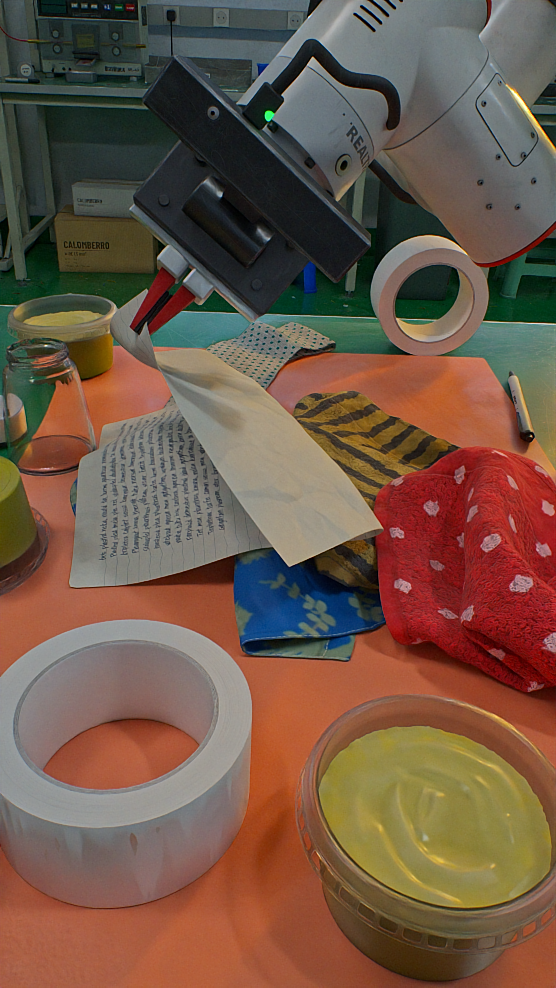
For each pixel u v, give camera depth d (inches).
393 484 19.14
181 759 13.77
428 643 16.57
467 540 16.56
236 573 17.56
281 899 11.67
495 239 19.30
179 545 18.41
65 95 119.94
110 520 19.38
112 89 117.98
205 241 17.29
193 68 14.12
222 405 18.12
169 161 16.92
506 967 10.95
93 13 125.87
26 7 135.40
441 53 16.77
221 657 13.28
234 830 12.35
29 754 12.70
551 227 19.01
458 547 18.14
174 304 17.57
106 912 11.40
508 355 31.23
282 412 19.47
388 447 23.55
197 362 21.30
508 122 17.79
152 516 19.22
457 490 18.76
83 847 10.68
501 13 20.47
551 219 18.92
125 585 17.88
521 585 14.83
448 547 18.14
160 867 11.21
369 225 158.53
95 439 23.82
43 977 10.61
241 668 15.74
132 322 17.59
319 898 11.70
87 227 139.53
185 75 13.88
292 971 10.80
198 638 13.66
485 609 14.89
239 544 17.81
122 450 20.73
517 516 17.35
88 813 10.62
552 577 17.33
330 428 22.77
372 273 150.26
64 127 148.61
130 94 118.35
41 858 11.08
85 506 19.78
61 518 20.10
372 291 30.77
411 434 23.85
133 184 141.44
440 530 18.40
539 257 147.59
